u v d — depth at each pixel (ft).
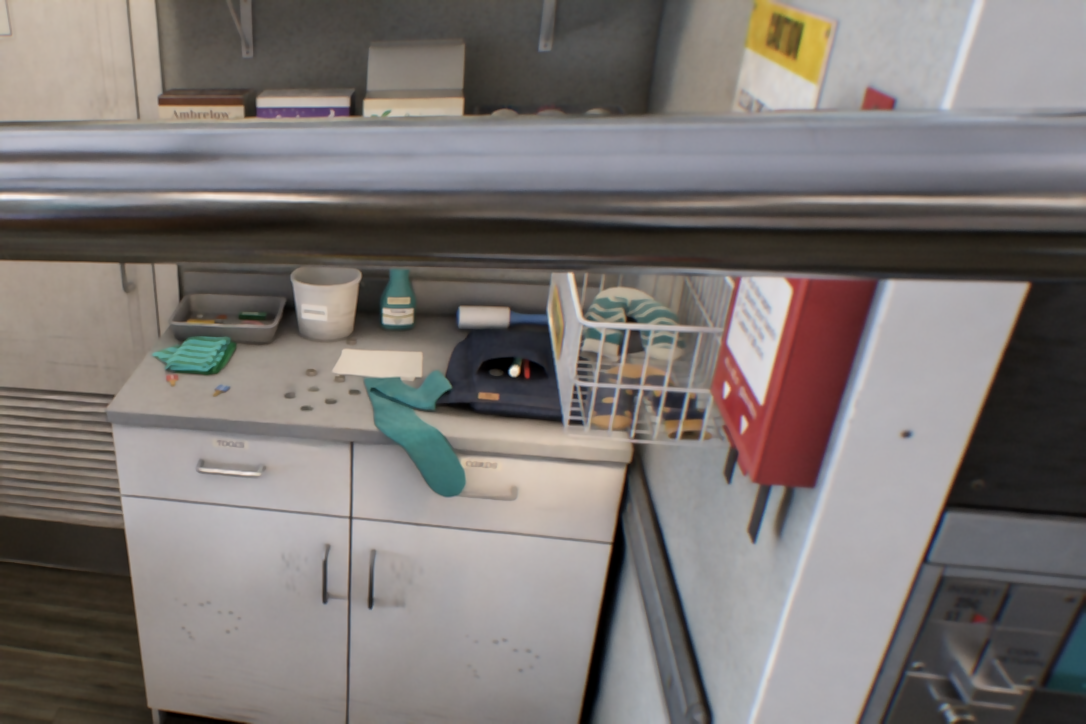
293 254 0.487
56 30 6.477
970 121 0.410
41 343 7.784
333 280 6.582
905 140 0.408
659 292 5.010
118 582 8.805
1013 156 0.398
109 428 8.073
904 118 0.418
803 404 2.594
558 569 5.470
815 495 2.699
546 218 0.441
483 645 5.885
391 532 5.639
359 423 5.326
